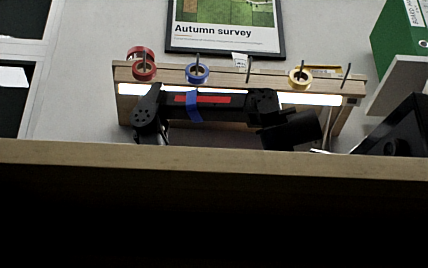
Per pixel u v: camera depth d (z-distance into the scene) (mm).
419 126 501
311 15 1717
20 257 497
